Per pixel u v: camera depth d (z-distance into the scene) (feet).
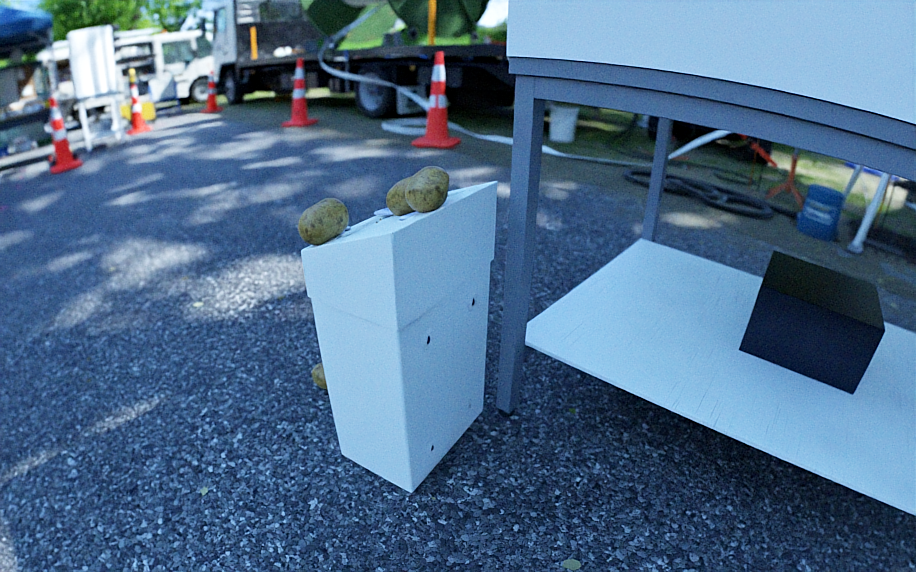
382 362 2.670
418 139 14.503
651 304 4.173
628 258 5.091
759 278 4.711
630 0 2.035
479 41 21.964
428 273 2.591
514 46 2.583
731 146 17.899
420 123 18.377
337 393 3.089
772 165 15.035
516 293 3.344
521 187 2.995
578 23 2.270
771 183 12.297
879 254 7.480
